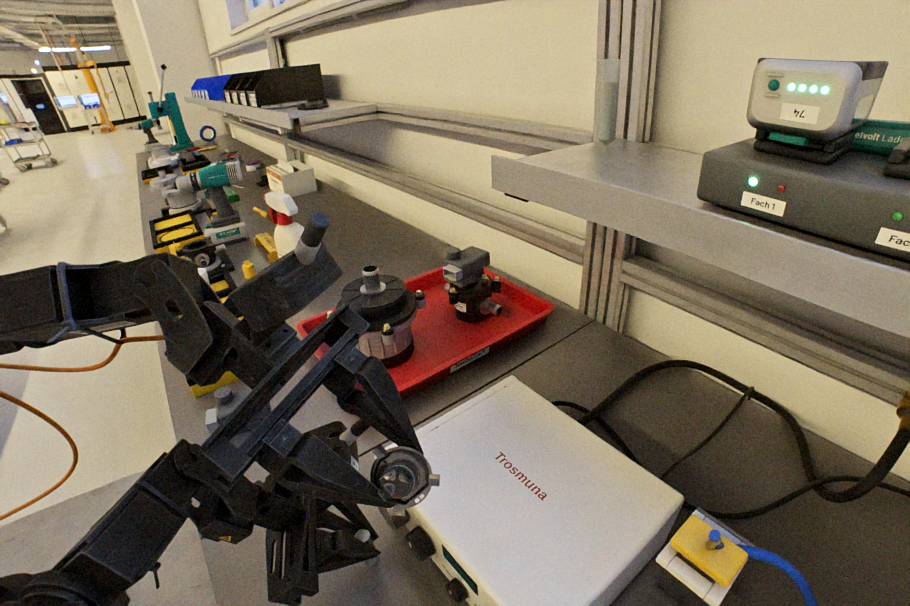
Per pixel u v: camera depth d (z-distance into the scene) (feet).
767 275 0.997
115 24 45.554
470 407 1.652
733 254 1.054
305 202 5.008
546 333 2.594
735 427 1.856
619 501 1.253
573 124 2.582
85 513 1.896
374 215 4.483
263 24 6.459
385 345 2.284
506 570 1.087
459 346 2.507
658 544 1.289
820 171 0.987
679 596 1.176
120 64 49.465
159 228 4.305
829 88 0.918
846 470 1.584
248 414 0.857
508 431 1.535
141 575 0.709
